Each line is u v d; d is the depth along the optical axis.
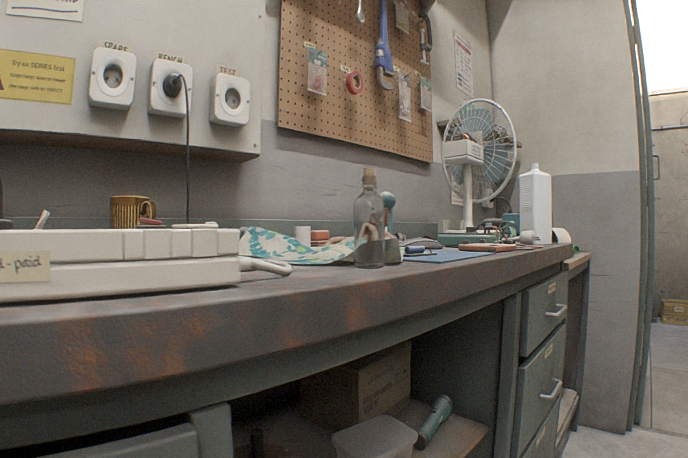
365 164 1.236
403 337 0.440
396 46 1.326
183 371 0.216
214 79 0.709
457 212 1.706
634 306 1.460
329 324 0.307
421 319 0.468
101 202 0.659
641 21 4.226
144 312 0.199
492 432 0.781
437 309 0.497
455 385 0.864
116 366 0.185
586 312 1.586
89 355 0.173
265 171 0.956
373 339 0.400
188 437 0.227
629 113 1.462
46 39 0.482
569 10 1.659
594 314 1.619
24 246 0.172
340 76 1.117
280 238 0.626
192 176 0.809
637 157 1.444
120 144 0.626
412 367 0.968
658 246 3.457
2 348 0.138
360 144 1.184
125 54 0.561
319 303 0.299
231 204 0.885
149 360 0.200
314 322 0.295
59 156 0.591
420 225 1.415
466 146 1.068
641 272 1.474
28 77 0.465
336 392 0.791
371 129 1.222
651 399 1.730
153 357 0.202
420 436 0.710
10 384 0.139
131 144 0.635
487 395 0.796
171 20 0.655
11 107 0.447
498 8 1.991
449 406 0.824
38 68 0.476
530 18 1.840
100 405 0.203
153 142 0.650
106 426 0.204
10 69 0.440
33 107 0.476
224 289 0.276
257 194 0.939
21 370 0.144
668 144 3.326
